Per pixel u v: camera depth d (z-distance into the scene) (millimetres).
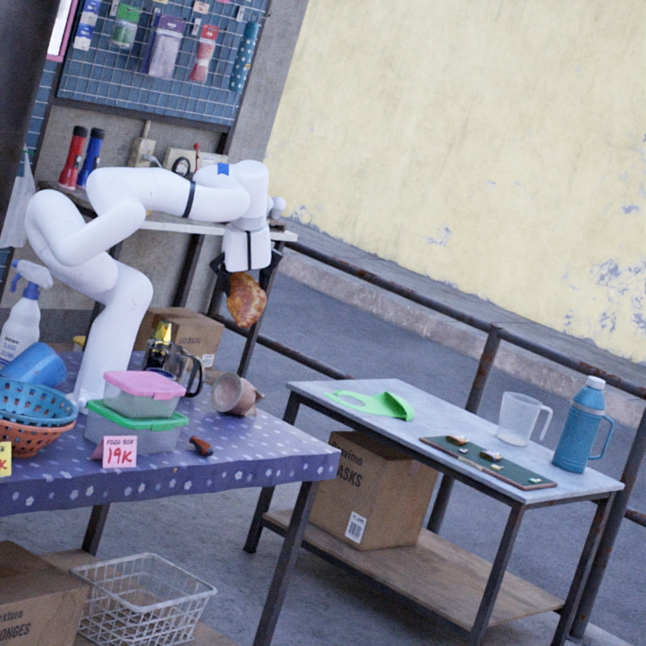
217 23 5966
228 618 4797
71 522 5167
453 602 5050
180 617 4068
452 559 5441
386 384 5634
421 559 5348
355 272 6124
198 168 6095
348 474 5282
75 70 5516
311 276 10150
